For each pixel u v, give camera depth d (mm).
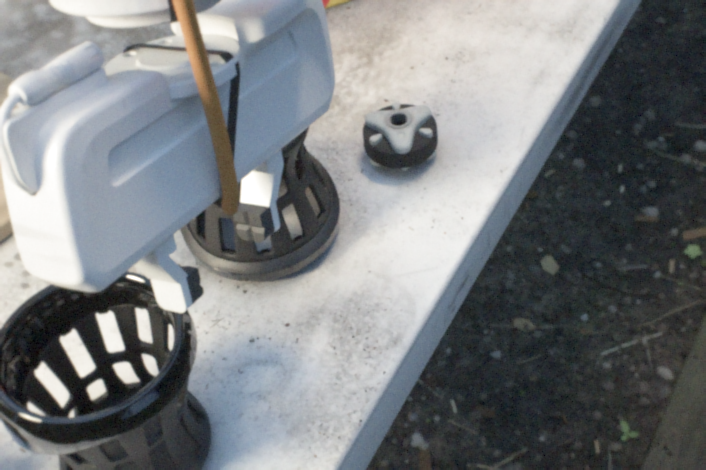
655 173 1794
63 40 931
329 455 648
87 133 456
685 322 1601
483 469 1472
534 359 1580
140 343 648
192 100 512
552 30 880
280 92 565
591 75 891
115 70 491
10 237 789
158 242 503
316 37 579
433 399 1553
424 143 777
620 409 1515
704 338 1574
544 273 1680
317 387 680
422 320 707
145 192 490
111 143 468
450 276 729
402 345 694
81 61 465
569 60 855
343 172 800
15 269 769
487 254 785
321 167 767
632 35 2019
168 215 505
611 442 1482
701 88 1910
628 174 1798
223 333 714
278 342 705
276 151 571
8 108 441
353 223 766
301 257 728
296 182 709
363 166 802
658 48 1989
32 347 619
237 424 668
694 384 1526
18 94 444
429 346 730
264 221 585
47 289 613
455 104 836
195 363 701
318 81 592
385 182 789
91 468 607
